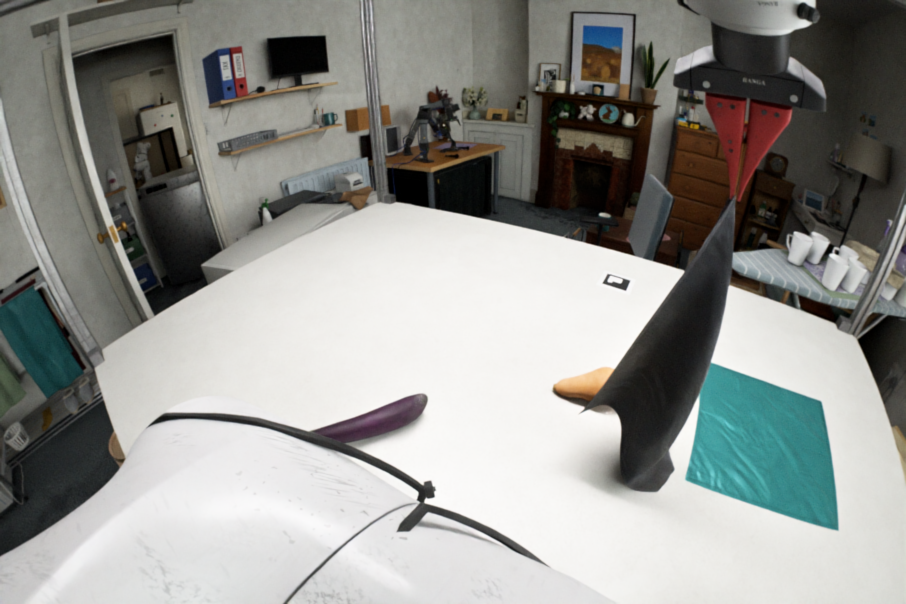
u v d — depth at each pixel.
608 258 1.055
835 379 0.547
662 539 0.380
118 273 1.668
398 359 0.721
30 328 0.965
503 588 0.078
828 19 1.350
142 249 2.517
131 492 0.068
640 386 0.442
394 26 2.709
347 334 0.792
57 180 1.182
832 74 1.604
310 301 0.910
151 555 0.055
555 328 0.784
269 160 2.331
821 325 0.714
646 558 0.362
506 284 0.944
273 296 0.939
